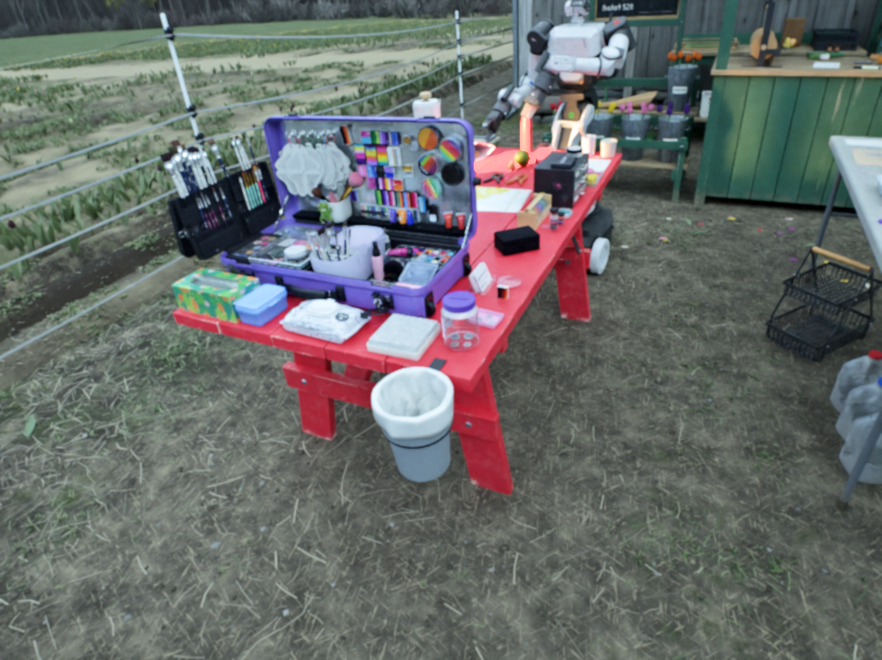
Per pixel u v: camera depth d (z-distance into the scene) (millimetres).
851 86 3212
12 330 3085
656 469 1913
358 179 1678
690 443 2003
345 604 1578
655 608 1497
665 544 1662
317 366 1955
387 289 1414
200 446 2189
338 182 1772
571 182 1975
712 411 2135
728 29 3331
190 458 2135
